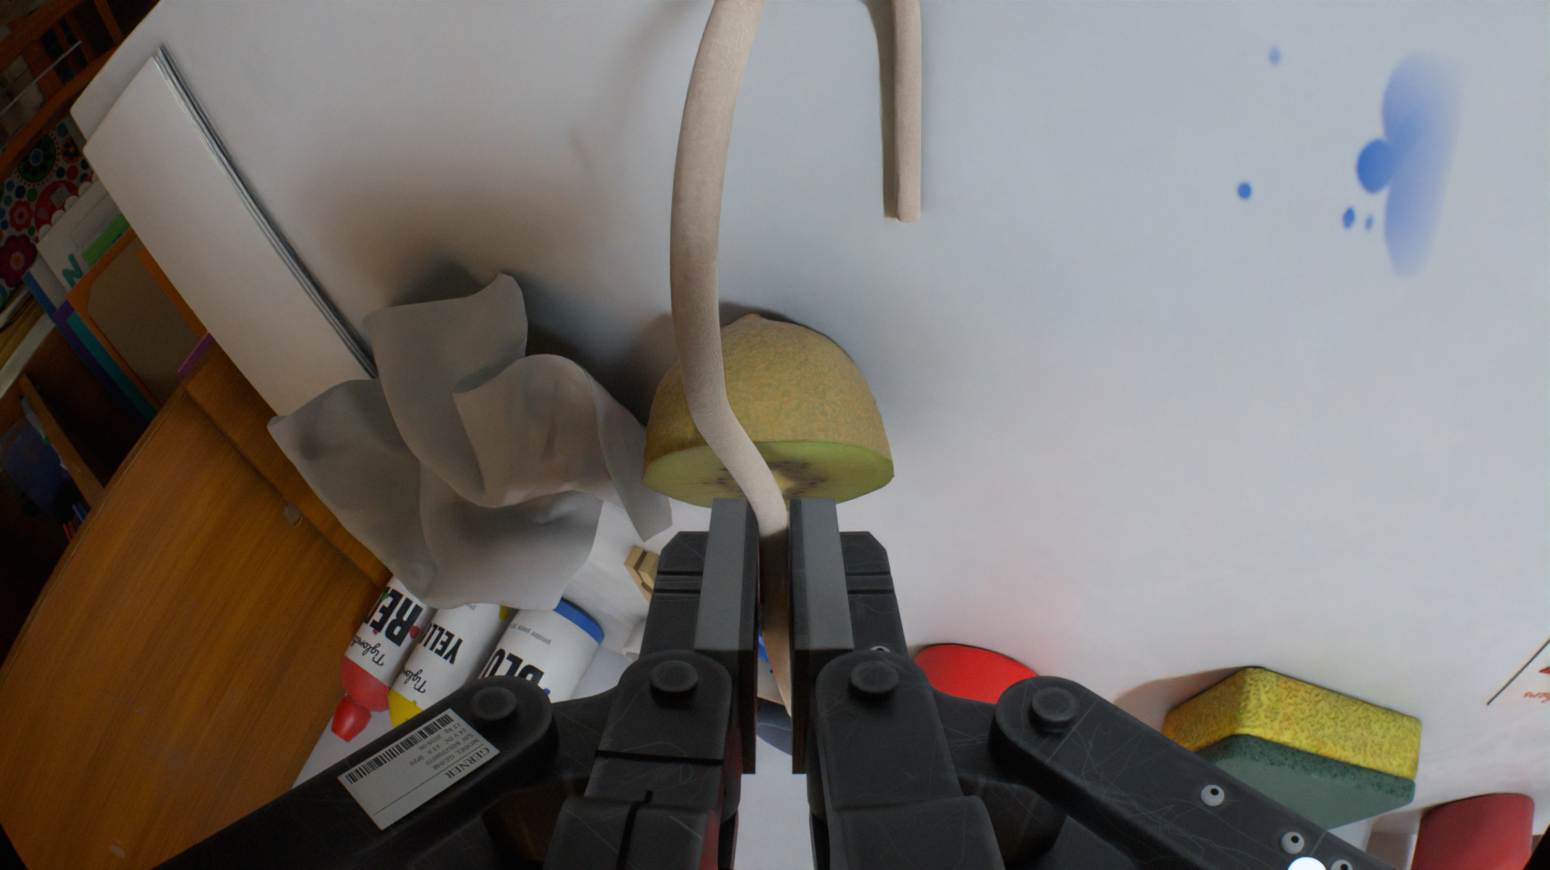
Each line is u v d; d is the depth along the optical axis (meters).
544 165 0.173
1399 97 0.080
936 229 0.142
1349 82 0.083
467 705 0.073
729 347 0.152
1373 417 0.122
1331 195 0.098
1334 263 0.106
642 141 0.156
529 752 0.069
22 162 1.851
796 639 0.087
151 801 0.385
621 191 0.170
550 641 0.444
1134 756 0.065
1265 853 0.051
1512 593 0.129
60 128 1.985
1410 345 0.107
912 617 0.273
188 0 0.176
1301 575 0.166
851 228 0.151
